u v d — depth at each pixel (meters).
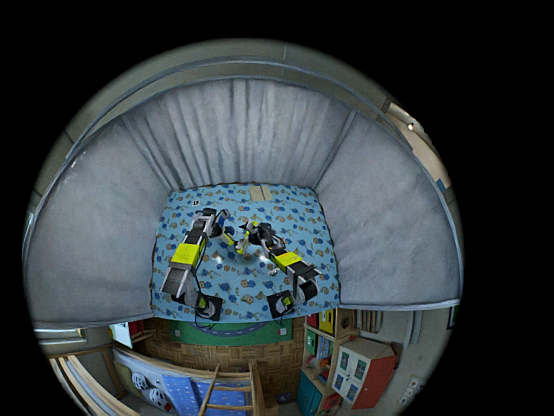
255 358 1.264
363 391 0.231
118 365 0.680
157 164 0.619
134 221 0.569
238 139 0.554
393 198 0.243
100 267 0.329
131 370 0.742
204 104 0.293
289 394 1.038
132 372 0.734
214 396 0.732
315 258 0.779
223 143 0.575
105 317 0.301
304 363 1.169
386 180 0.247
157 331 1.322
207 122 0.413
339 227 0.708
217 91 0.224
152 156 0.540
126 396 0.498
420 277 0.139
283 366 1.220
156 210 0.797
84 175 0.144
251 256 0.782
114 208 0.392
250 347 1.306
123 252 0.490
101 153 0.179
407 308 0.175
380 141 0.159
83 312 0.187
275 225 0.837
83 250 0.228
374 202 0.372
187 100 0.243
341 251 0.710
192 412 0.606
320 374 0.851
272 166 0.770
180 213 0.867
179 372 0.871
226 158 0.698
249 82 0.178
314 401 0.611
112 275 0.408
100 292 0.310
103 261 0.346
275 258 0.437
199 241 0.383
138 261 0.615
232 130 0.492
